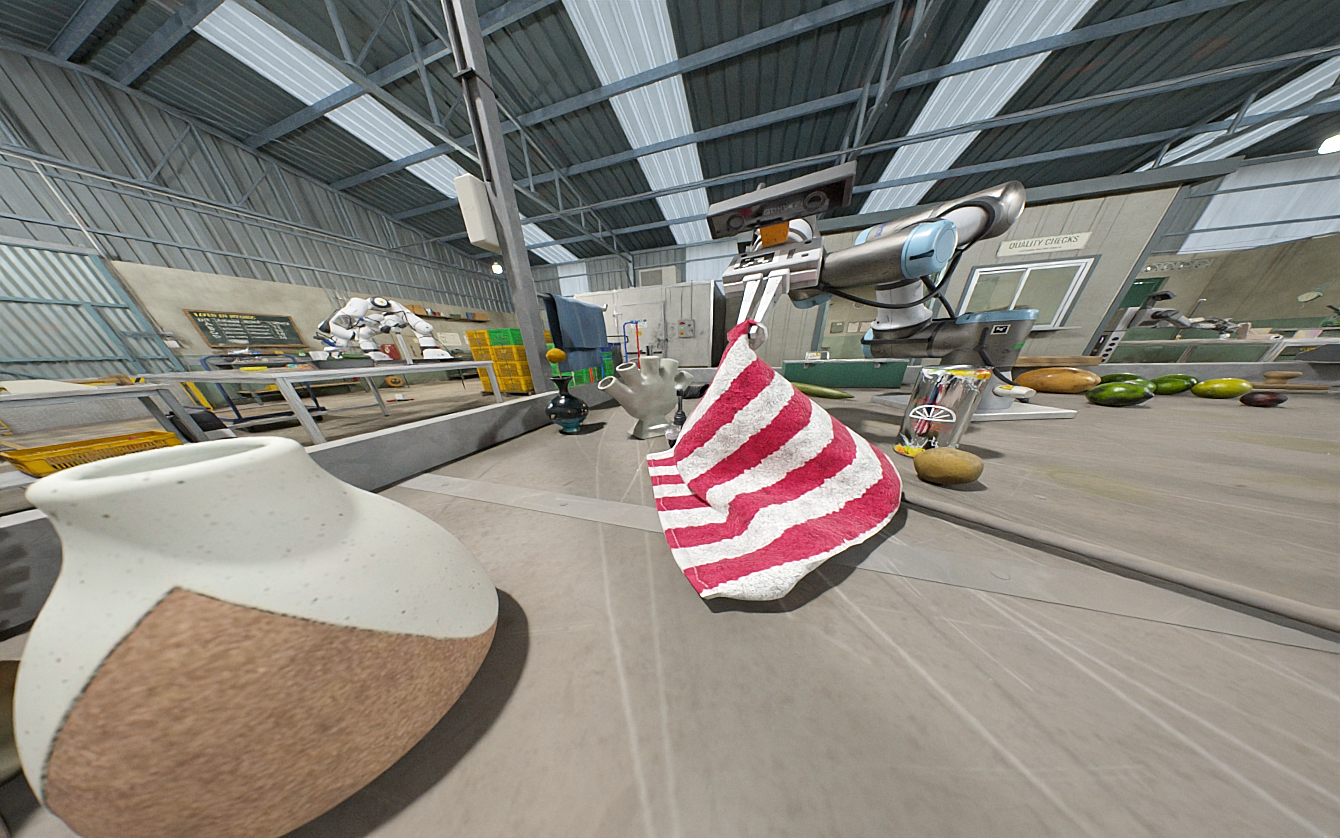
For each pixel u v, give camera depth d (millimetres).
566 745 98
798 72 3431
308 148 4643
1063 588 151
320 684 75
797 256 269
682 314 5668
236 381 1560
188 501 67
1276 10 2819
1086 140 4279
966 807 82
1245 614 134
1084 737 95
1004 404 478
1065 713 102
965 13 2881
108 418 3528
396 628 88
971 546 185
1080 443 352
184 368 4180
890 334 553
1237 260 4800
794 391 225
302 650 73
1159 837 76
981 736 97
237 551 71
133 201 3799
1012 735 97
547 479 302
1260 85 3388
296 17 2995
